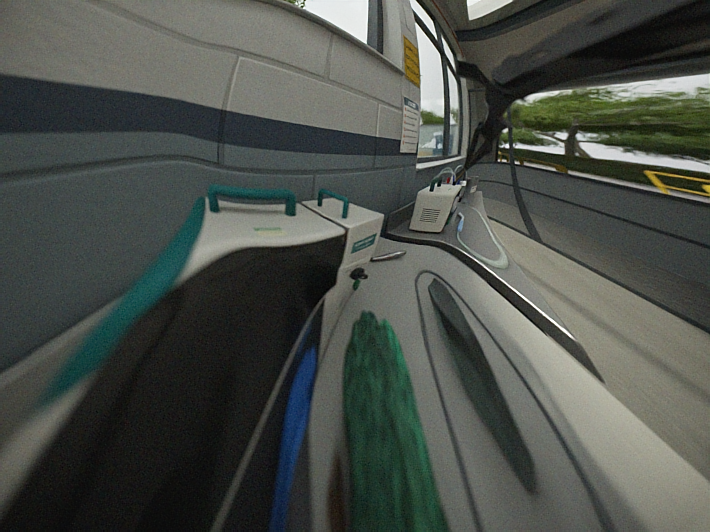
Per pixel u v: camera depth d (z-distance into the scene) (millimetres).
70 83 170
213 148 269
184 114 220
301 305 159
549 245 1640
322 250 190
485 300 278
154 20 198
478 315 258
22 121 163
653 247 1489
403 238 528
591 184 1564
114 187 179
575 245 1593
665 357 1173
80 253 177
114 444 97
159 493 110
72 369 87
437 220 502
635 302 1441
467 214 578
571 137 12998
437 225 491
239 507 137
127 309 90
